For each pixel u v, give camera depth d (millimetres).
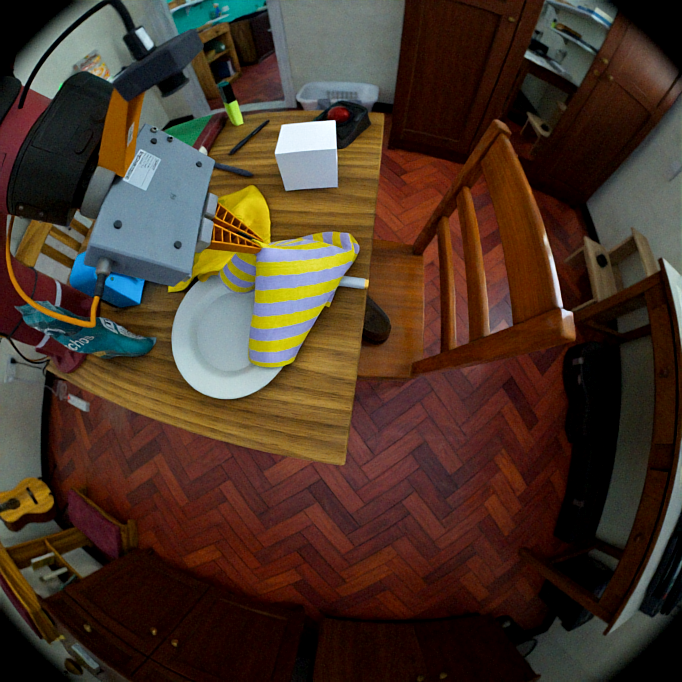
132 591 489
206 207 186
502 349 279
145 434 1013
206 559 869
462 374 1049
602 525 709
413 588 826
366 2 606
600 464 769
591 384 863
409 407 1027
